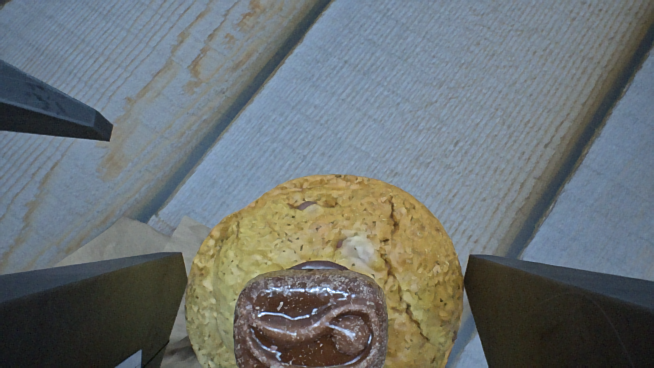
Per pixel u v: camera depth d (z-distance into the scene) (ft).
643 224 1.246
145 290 0.360
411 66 1.388
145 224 1.242
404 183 1.294
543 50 1.390
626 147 1.303
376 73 1.386
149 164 1.330
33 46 1.443
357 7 1.447
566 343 0.268
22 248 1.276
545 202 1.269
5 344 0.203
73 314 0.257
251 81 1.390
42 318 0.229
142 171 1.325
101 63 1.420
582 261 1.225
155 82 1.398
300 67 1.398
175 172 1.321
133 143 1.348
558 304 0.278
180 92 1.387
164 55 1.422
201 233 1.194
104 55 1.427
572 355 0.262
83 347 0.268
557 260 1.227
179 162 1.329
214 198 1.298
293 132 1.343
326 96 1.370
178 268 0.440
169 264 0.414
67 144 1.353
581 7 1.425
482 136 1.324
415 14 1.435
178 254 0.439
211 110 1.369
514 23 1.417
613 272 1.215
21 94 0.402
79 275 0.283
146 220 1.287
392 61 1.395
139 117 1.369
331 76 1.387
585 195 1.271
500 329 0.370
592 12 1.419
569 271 0.324
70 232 1.284
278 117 1.357
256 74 1.396
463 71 1.379
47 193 1.315
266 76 1.393
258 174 1.313
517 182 1.286
